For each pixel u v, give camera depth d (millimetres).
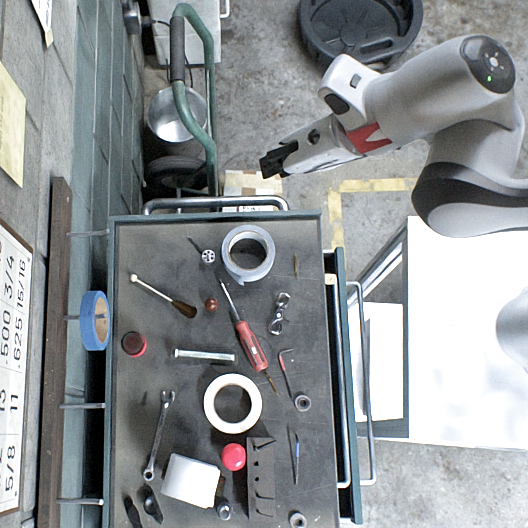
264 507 1174
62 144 1209
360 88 758
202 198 1440
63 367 1078
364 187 2367
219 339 1298
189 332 1307
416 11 2348
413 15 2347
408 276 1276
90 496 1381
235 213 1346
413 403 1216
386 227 2324
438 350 1236
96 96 1553
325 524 1197
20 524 930
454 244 1283
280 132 2450
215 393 1248
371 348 1979
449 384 1219
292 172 883
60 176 1188
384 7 2538
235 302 1314
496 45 663
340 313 1440
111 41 1787
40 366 1035
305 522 1195
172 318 1317
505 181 666
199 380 1282
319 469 1221
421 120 704
